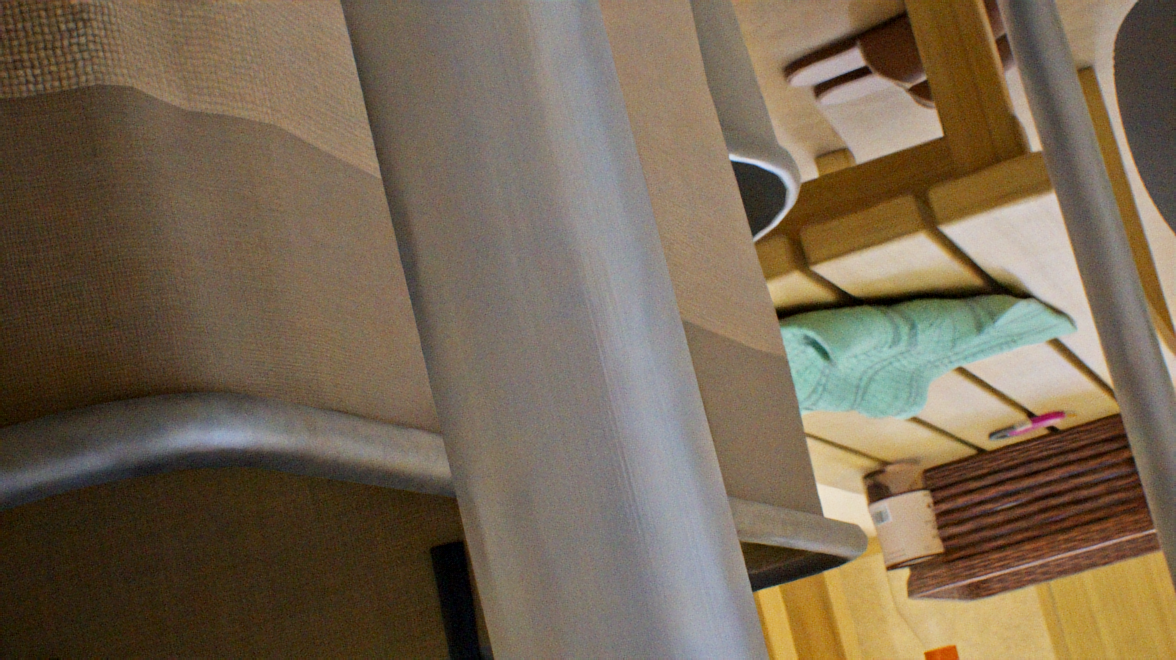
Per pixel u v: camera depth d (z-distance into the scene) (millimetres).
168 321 268
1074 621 9156
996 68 1408
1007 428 2253
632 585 197
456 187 206
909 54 2332
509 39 208
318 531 632
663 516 200
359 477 289
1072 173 1008
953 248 1424
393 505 626
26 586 660
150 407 252
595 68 212
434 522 621
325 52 328
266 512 638
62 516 659
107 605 651
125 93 274
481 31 208
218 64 294
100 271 266
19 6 272
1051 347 1853
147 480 652
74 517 658
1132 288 996
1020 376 1957
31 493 250
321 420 275
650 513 199
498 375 203
